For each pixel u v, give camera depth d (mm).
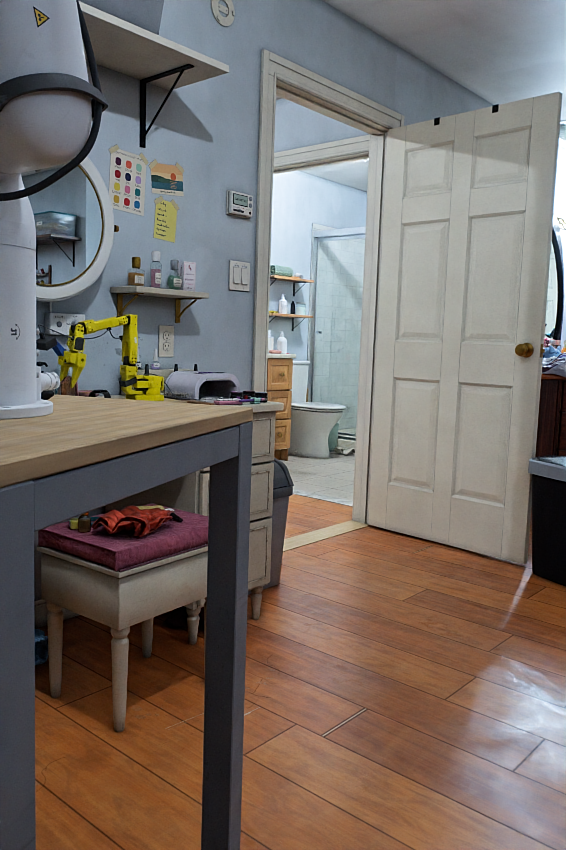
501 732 1832
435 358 3480
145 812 1479
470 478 3385
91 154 2369
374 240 3727
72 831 1415
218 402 2256
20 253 658
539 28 3347
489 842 1424
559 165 5278
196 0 2629
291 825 1454
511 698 2011
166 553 1811
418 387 3564
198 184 2724
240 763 879
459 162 3328
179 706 1907
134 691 1980
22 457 455
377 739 1780
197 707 1905
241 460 812
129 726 1802
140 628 2406
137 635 2349
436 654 2281
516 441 3208
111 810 1482
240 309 2959
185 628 2419
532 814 1514
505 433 3253
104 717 1840
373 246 3733
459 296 3368
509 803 1548
